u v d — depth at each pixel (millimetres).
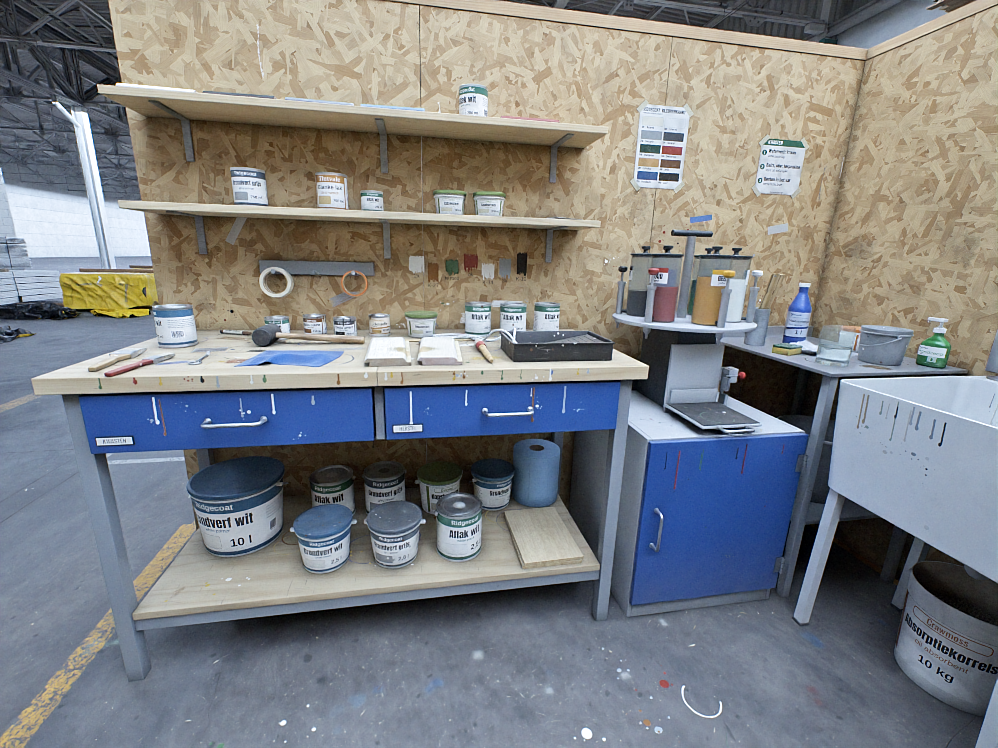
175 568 1379
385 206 1625
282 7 1423
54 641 1370
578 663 1343
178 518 2006
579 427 1280
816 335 2054
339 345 1417
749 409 1650
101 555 1146
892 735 1161
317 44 1464
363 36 1481
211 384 1059
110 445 1063
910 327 1663
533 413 1204
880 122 1754
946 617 1214
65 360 4661
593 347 1287
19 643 1360
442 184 1641
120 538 1170
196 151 1479
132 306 8142
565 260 1796
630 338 1934
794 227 1940
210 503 1362
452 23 1517
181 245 1541
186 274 1566
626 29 1616
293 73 1473
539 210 1727
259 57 1445
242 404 1095
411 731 1140
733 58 1713
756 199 1876
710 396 1584
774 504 1483
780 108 1795
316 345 1408
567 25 1582
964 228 1494
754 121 1790
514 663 1337
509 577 1396
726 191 1843
